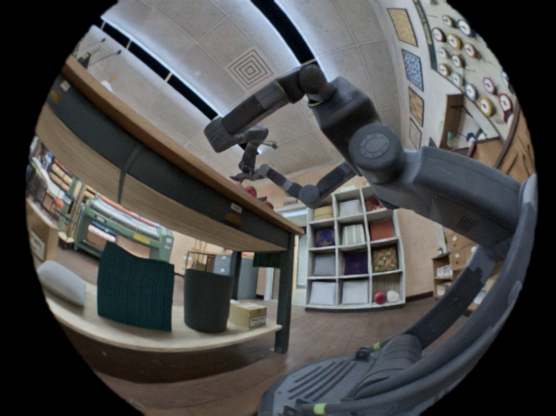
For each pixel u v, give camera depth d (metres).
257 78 1.886
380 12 0.617
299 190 0.715
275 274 3.225
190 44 1.226
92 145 0.193
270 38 1.316
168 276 0.465
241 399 0.209
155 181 0.395
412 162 0.246
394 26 0.650
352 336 0.873
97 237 2.024
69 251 0.520
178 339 0.335
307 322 1.408
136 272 0.348
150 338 0.247
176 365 0.300
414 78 1.062
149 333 0.274
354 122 0.355
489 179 0.084
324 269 2.275
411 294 1.547
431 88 0.853
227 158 3.579
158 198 0.430
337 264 2.103
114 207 1.887
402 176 0.260
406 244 1.956
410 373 0.054
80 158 0.205
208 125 0.413
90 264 0.797
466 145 0.654
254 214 0.795
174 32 0.947
